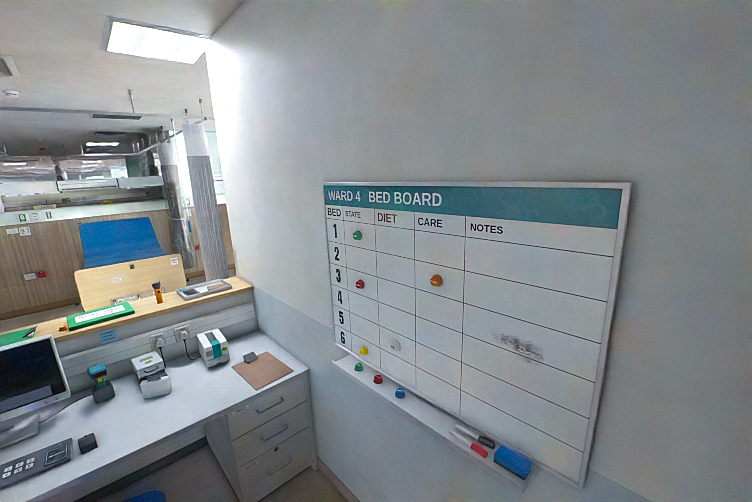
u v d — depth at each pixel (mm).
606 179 665
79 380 1708
